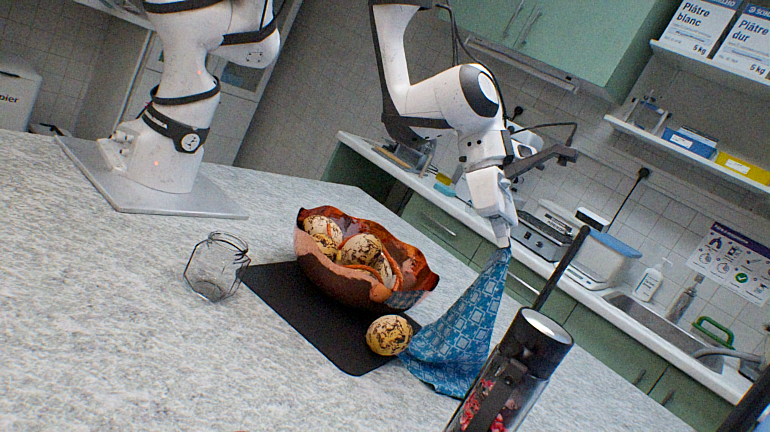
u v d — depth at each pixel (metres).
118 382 0.558
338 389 0.731
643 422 1.155
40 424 0.473
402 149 2.444
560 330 0.558
